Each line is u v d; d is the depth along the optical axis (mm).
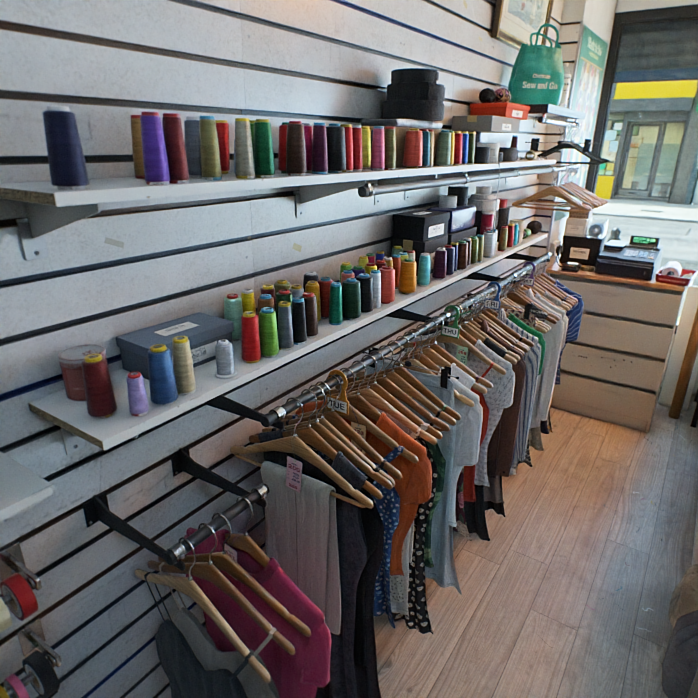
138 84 1038
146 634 1383
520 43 2574
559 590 2265
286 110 1392
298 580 1418
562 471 3092
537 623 2107
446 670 1913
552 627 2091
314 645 1144
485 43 2316
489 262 2264
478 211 2405
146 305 1168
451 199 2140
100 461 1153
